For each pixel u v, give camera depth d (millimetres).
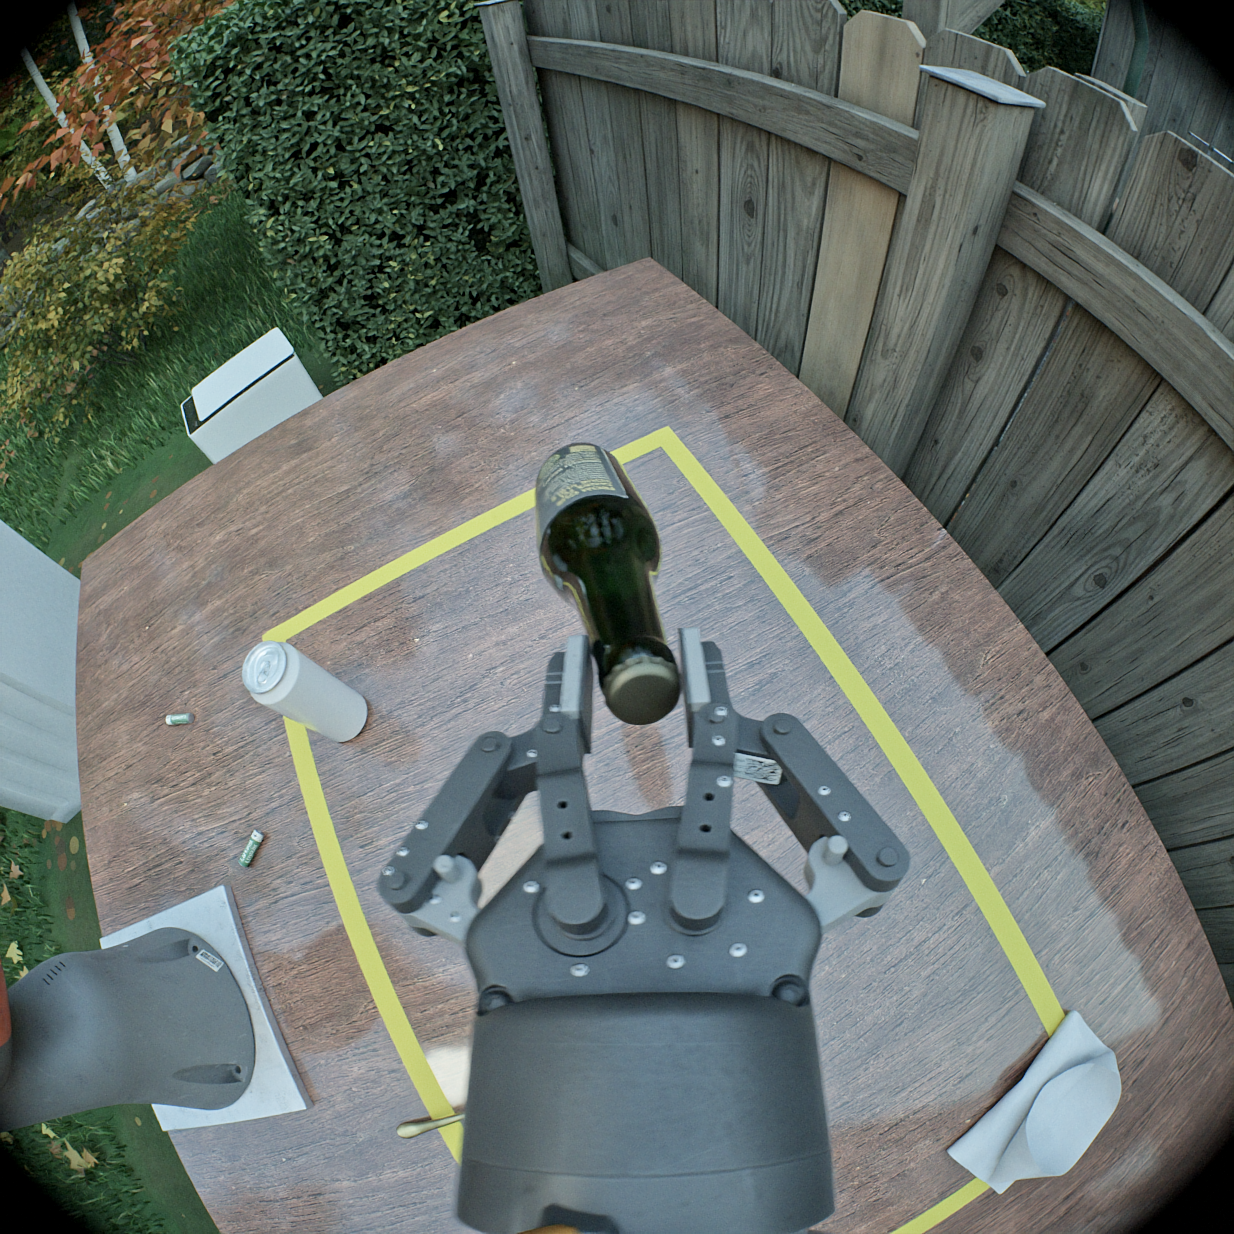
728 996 85
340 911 534
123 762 637
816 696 592
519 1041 81
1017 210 443
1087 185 365
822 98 570
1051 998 404
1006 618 602
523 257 1822
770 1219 53
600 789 574
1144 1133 278
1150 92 1169
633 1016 80
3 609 1016
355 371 1846
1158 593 541
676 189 1066
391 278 1734
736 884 122
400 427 846
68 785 1300
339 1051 461
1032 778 516
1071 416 568
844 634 620
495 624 672
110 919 530
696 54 724
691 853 122
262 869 560
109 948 400
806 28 517
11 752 1061
